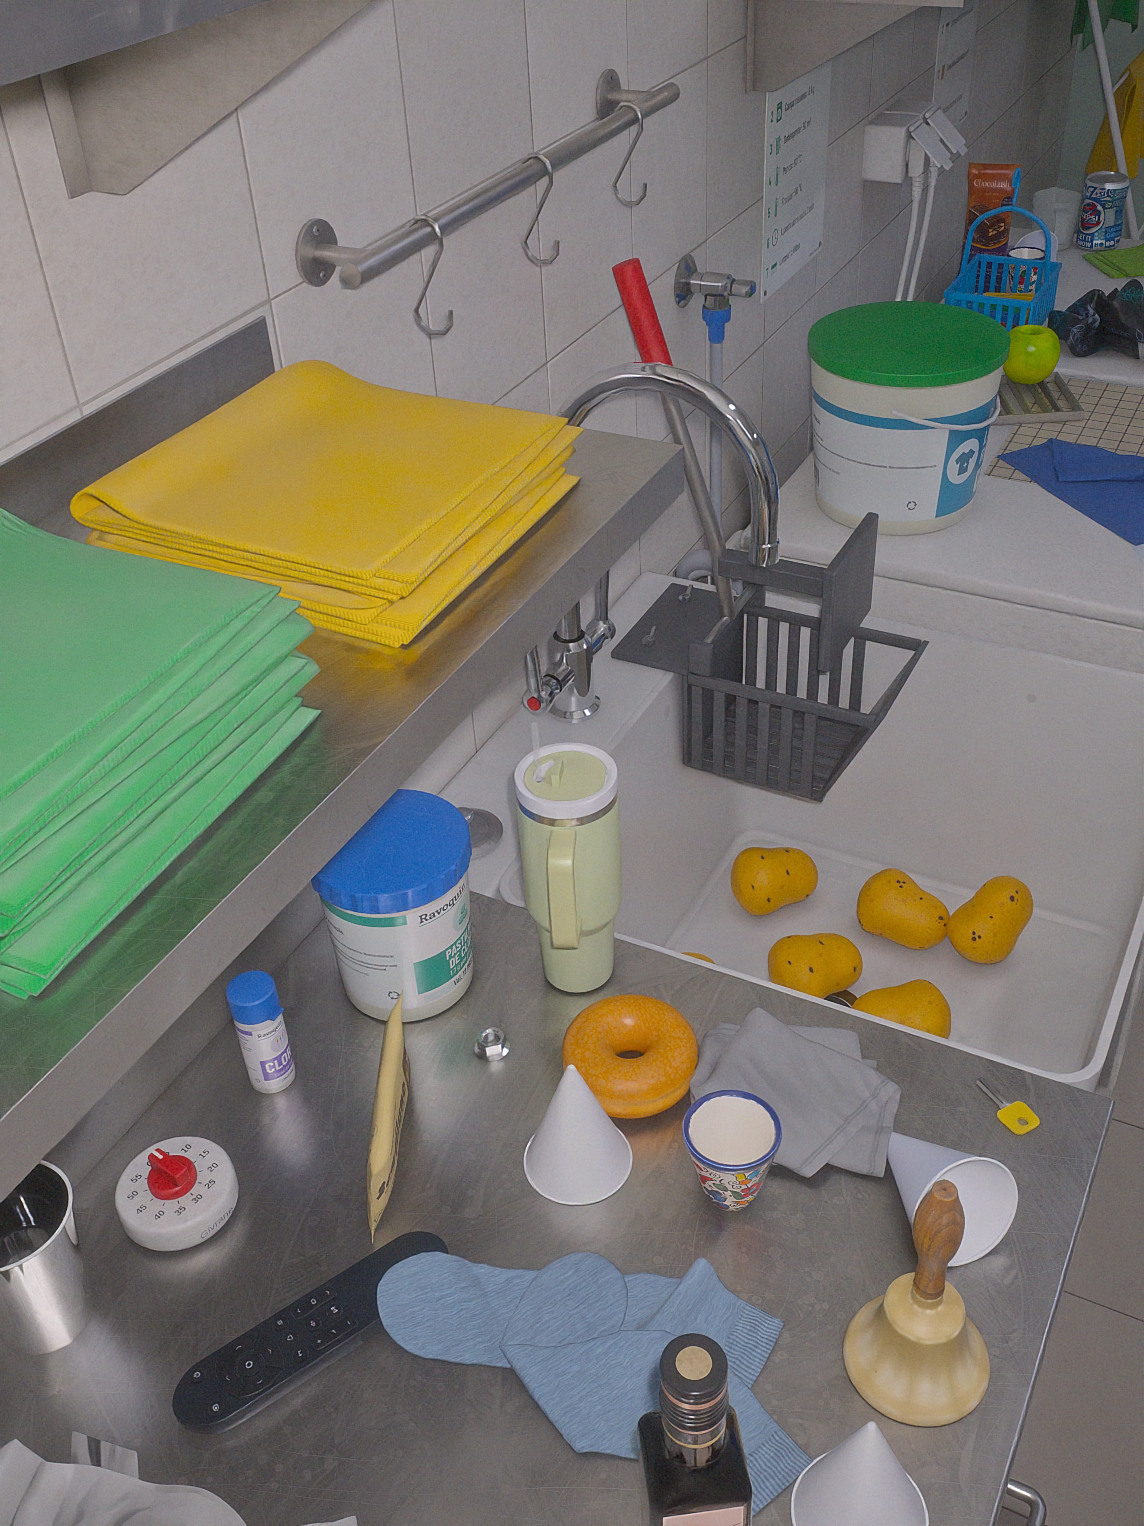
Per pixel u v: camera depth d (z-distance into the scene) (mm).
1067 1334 1820
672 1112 996
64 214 794
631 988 1090
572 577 768
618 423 1486
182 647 589
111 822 549
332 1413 837
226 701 592
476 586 740
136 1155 989
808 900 1637
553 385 1341
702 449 1707
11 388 791
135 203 837
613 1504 788
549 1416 823
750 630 1562
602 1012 1017
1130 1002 1861
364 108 1001
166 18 428
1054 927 1585
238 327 941
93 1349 876
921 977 1535
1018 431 1921
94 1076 518
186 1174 925
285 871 594
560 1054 1042
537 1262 908
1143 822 1487
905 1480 751
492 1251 916
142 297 860
